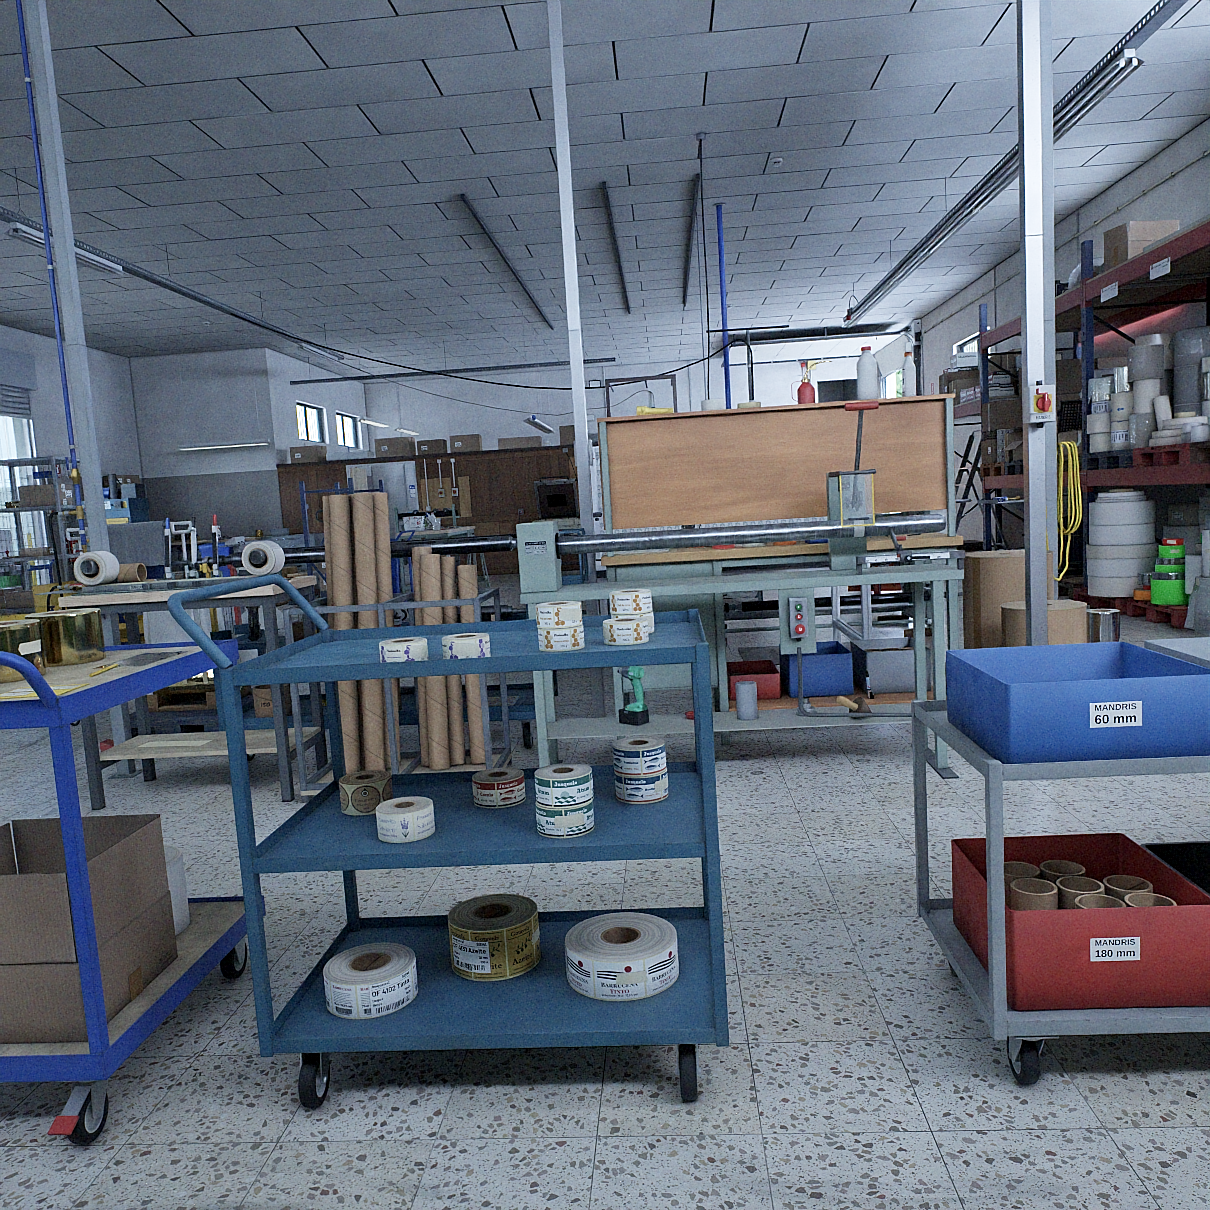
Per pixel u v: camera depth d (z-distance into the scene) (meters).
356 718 4.278
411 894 3.019
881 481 4.383
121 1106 2.004
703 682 1.770
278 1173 1.768
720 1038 1.845
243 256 10.983
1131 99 7.967
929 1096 1.871
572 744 4.762
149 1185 1.757
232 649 2.497
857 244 12.210
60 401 14.942
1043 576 3.692
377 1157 1.795
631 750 2.122
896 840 3.216
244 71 6.485
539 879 3.075
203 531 17.204
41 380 14.511
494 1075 2.030
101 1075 1.865
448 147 8.068
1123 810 3.363
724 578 4.124
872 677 4.655
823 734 4.650
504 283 13.119
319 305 13.764
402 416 22.245
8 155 7.652
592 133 7.967
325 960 2.266
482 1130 1.853
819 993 2.276
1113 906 1.930
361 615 4.262
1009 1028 1.808
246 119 7.252
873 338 18.893
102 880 2.007
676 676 4.551
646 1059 2.053
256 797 4.190
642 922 2.185
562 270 12.602
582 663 1.782
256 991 1.895
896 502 4.389
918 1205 1.591
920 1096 1.872
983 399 11.275
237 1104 1.985
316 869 1.861
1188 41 6.935
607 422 4.432
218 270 11.517
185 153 7.840
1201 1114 1.770
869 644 5.032
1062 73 7.353
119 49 6.082
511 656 1.789
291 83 6.709
